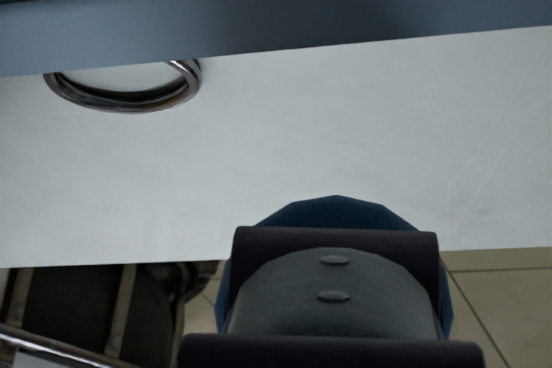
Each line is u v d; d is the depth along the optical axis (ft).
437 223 1.012
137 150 0.979
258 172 0.983
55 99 0.934
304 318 0.314
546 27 0.793
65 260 1.153
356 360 0.282
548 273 7.816
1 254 1.160
